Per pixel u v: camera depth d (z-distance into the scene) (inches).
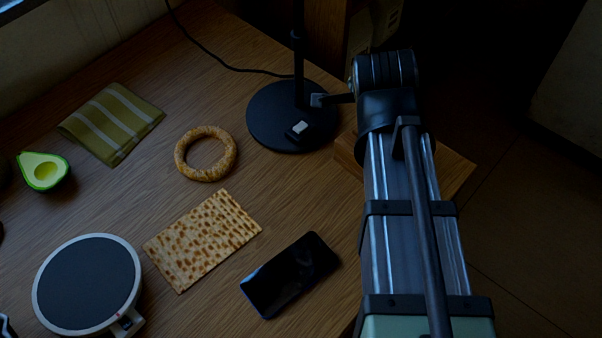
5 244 32.45
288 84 39.56
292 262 31.26
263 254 31.96
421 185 15.64
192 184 34.99
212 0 49.88
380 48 61.29
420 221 14.88
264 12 51.80
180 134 37.52
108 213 33.71
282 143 36.26
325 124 37.22
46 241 32.55
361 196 34.37
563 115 67.99
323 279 30.98
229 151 35.90
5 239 32.65
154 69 41.42
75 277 29.51
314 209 33.81
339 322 29.47
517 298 62.12
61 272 29.70
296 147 36.07
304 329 29.25
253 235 32.57
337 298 30.29
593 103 63.79
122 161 36.14
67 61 40.71
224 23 44.65
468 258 65.18
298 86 35.95
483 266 64.54
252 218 33.29
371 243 16.10
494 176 72.41
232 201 34.15
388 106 19.99
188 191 34.67
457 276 15.31
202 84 40.43
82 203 34.16
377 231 16.29
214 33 43.90
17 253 32.08
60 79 41.15
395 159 18.55
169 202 34.17
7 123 38.21
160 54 42.43
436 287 13.53
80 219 33.46
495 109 79.64
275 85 39.52
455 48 77.77
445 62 79.10
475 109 79.66
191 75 41.01
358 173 34.54
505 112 79.27
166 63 41.82
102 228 33.07
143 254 32.00
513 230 67.46
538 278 63.58
